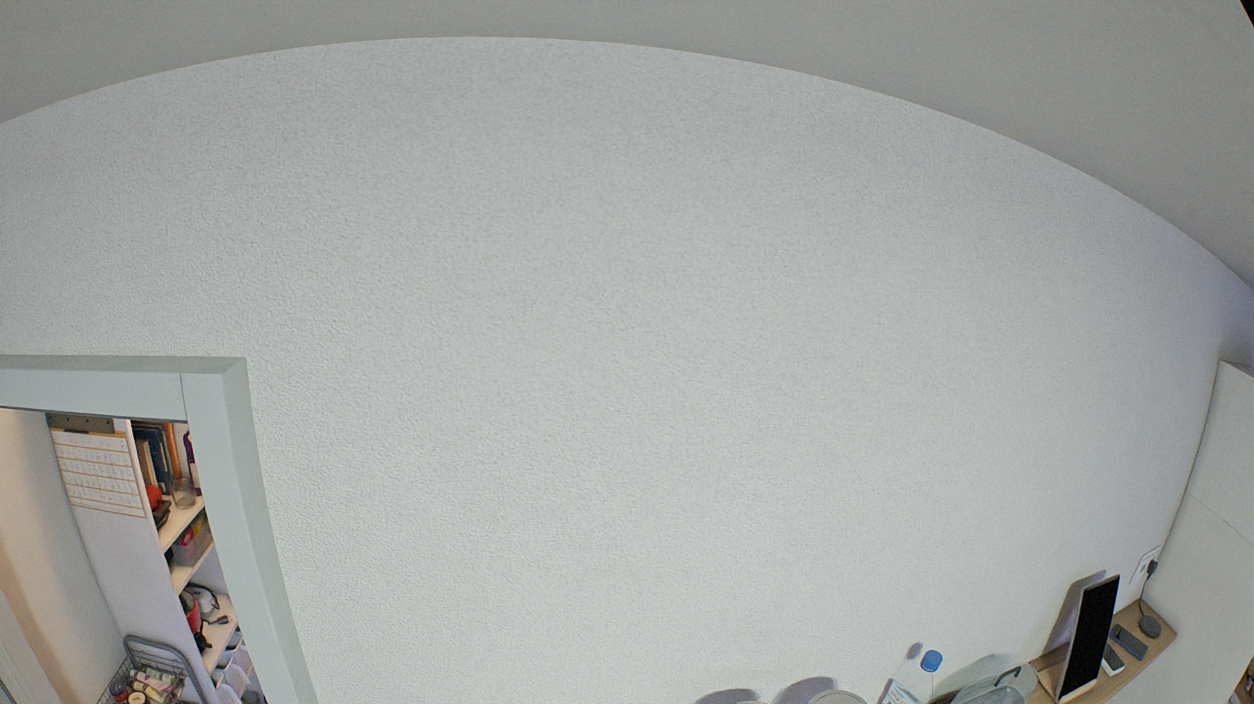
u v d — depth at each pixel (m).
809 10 0.305
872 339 0.557
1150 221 0.529
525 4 0.364
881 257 0.531
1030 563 0.696
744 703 0.632
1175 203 0.397
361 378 0.539
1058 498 0.661
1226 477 0.572
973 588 0.692
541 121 0.480
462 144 0.483
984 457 0.617
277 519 0.580
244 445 0.521
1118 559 0.753
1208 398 0.665
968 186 0.511
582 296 0.529
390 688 0.661
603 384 0.554
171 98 0.443
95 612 1.343
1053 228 0.528
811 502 0.611
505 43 0.457
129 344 0.512
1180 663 0.569
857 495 0.614
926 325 0.556
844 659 0.702
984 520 0.650
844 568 0.646
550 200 0.502
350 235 0.500
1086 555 0.722
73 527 1.304
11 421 1.053
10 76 0.282
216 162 0.468
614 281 0.526
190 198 0.476
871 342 0.558
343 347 0.529
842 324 0.550
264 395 0.538
